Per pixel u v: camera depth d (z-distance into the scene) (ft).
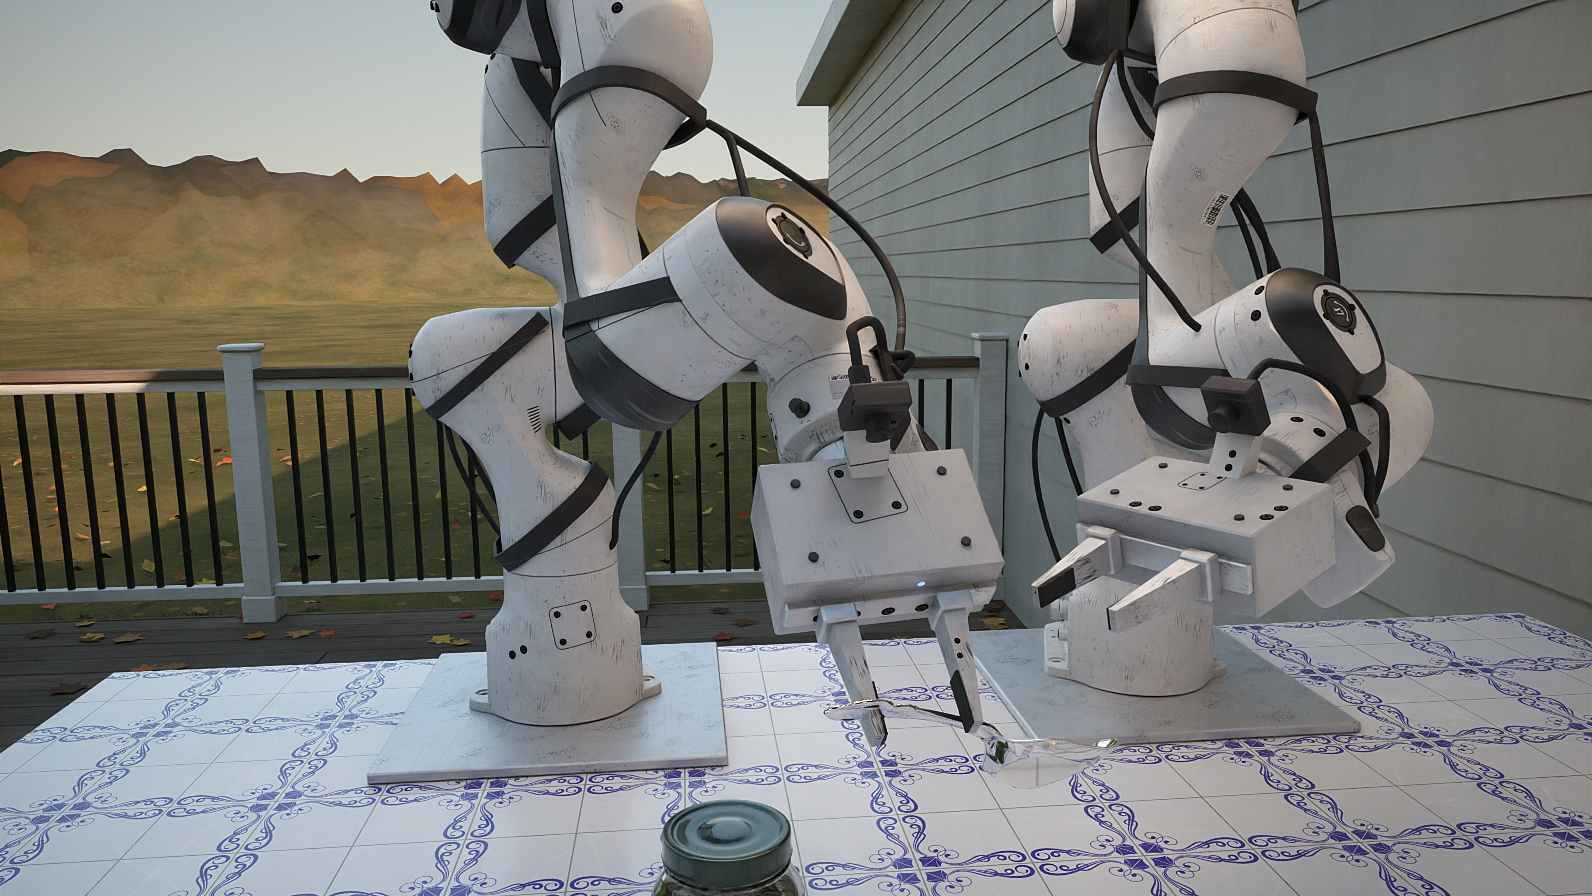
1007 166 13.690
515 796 3.082
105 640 13.166
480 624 13.611
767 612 13.969
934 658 4.134
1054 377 3.567
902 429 2.364
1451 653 4.127
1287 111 2.897
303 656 12.539
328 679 3.988
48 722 3.630
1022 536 13.418
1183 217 3.050
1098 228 3.654
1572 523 4.764
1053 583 2.299
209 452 13.572
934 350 18.494
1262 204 7.368
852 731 3.490
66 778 3.223
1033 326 3.632
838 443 2.309
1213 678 3.805
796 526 2.157
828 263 2.388
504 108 3.258
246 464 13.464
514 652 3.511
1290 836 2.821
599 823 2.926
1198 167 2.974
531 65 3.202
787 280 2.255
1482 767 3.194
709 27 2.689
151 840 2.863
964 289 16.221
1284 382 2.630
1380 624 4.467
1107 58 3.392
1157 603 2.176
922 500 2.232
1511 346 5.097
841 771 3.213
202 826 2.933
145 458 13.501
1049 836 2.834
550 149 2.691
